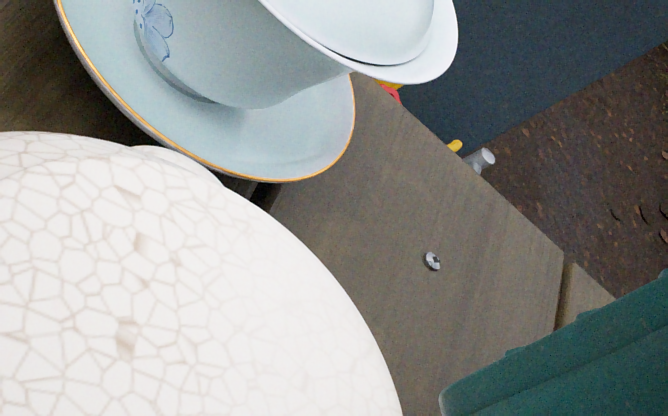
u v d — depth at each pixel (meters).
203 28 0.292
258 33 0.283
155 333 0.174
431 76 0.300
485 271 0.408
